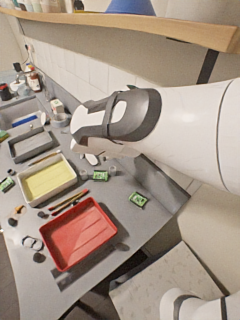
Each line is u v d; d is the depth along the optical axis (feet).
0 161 2.272
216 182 0.379
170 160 0.465
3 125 3.485
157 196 2.047
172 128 0.413
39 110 4.407
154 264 1.793
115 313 2.998
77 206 1.815
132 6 0.710
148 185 2.103
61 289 1.269
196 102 0.375
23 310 1.149
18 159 2.238
